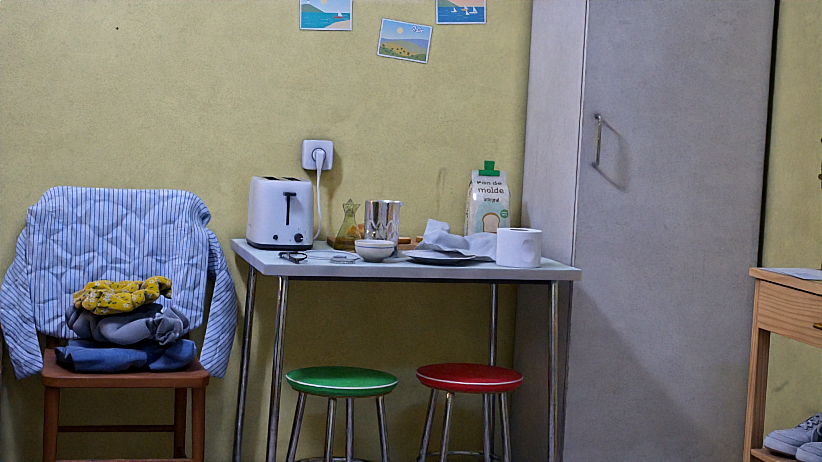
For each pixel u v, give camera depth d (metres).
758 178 4.072
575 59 3.983
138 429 4.045
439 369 3.929
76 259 3.964
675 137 4.000
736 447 4.132
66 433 4.129
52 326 3.934
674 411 4.075
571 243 3.979
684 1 3.969
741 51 4.024
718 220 4.054
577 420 4.007
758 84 4.045
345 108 4.237
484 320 4.399
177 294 3.995
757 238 4.088
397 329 4.336
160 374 3.680
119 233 3.998
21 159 4.030
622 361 4.023
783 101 4.012
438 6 4.273
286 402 4.275
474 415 4.420
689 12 3.976
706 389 4.093
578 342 3.986
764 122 4.060
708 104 4.014
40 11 4.005
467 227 4.249
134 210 4.006
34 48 4.011
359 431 4.337
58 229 3.948
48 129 4.040
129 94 4.084
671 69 3.979
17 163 4.028
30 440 4.106
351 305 4.295
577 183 3.953
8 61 3.997
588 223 3.961
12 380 4.079
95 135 4.072
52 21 4.016
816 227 3.830
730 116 4.034
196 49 4.118
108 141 4.082
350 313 4.297
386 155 4.279
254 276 4.128
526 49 4.353
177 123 4.124
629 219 3.989
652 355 4.043
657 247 4.017
